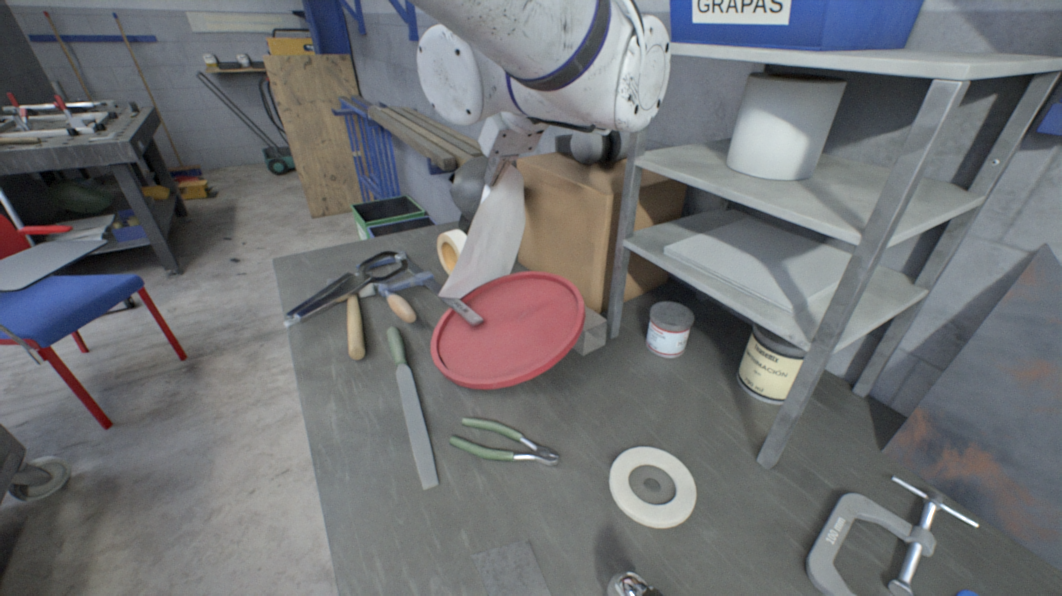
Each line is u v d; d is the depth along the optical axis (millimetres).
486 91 441
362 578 481
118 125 2582
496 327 806
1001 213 548
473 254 853
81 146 2200
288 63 3152
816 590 480
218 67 4256
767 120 544
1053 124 467
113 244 2575
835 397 732
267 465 1611
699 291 974
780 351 665
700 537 527
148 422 1768
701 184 568
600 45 335
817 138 544
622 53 358
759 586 482
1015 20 494
